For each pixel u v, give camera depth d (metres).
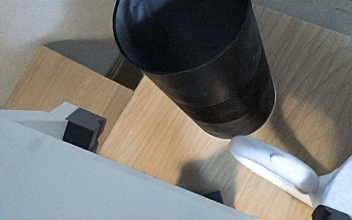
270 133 0.432
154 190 0.076
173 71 0.413
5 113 0.101
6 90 1.011
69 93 0.896
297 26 0.458
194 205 0.076
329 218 0.123
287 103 0.436
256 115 0.395
